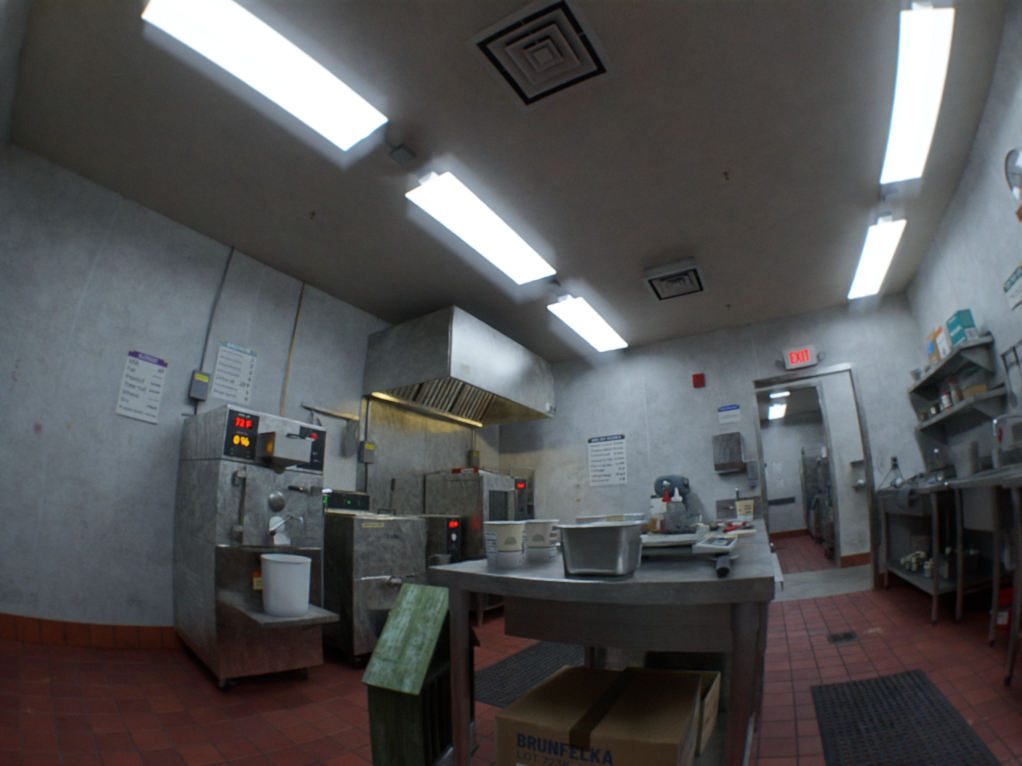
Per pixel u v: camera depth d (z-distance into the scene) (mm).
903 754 627
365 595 2257
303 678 1804
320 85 1487
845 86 1333
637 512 4102
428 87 1618
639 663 1331
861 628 1909
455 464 4446
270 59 1283
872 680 1220
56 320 1528
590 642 829
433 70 1531
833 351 3408
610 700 832
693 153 1955
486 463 4937
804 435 8197
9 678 618
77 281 1652
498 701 1800
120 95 1244
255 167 1957
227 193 2113
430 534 3471
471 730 1313
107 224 1821
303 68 1400
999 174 1154
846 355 3324
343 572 2274
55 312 1523
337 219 2487
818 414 8121
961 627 1265
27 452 1290
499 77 1489
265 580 1605
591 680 973
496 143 1967
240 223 2404
